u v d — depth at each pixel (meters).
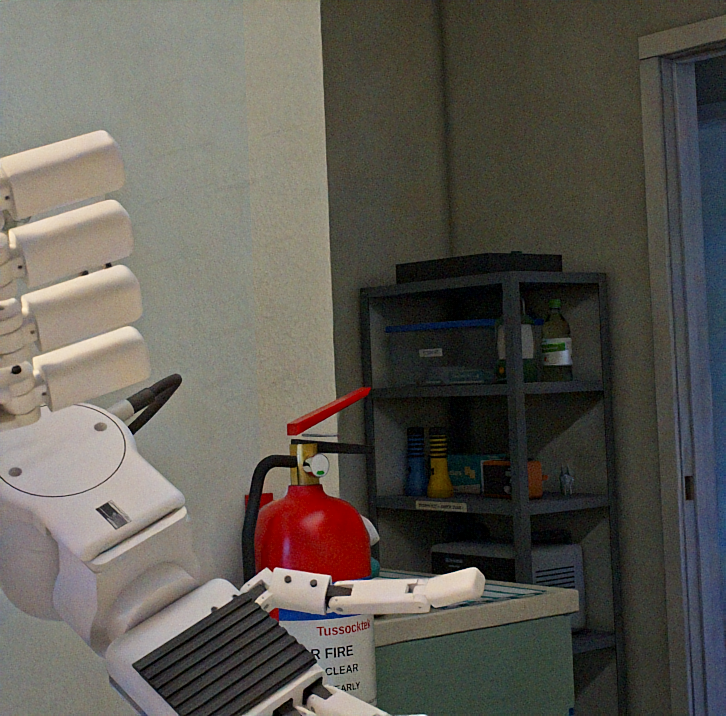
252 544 1.744
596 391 4.142
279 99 1.942
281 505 1.773
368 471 4.323
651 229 3.972
